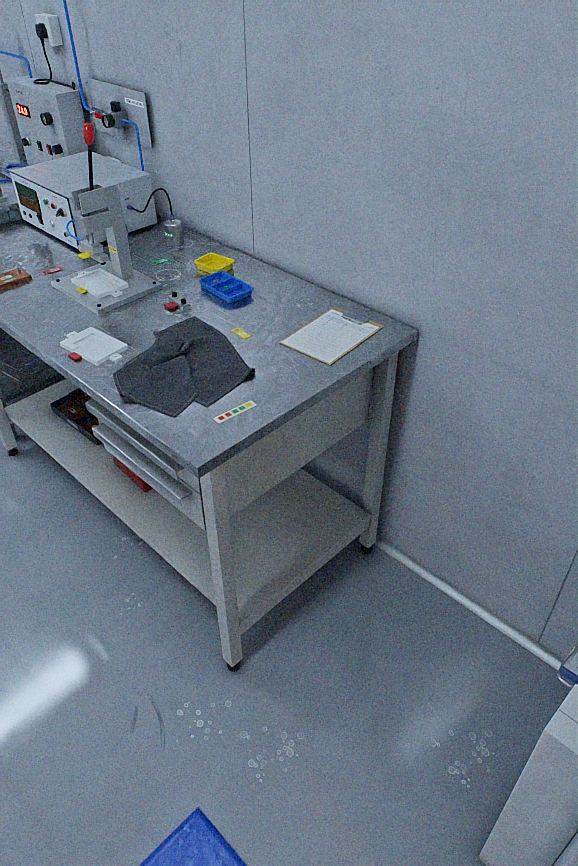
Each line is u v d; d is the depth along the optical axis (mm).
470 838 1513
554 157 1220
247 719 1736
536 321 1405
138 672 1844
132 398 1414
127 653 1890
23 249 2036
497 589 1898
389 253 1606
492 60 1218
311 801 1577
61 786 1609
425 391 1736
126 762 1652
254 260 1960
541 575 1746
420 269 1561
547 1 1109
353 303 1748
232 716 1742
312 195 1699
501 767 1635
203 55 1745
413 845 1502
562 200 1246
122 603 2024
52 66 2295
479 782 1608
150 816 1555
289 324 1666
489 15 1186
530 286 1377
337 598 2032
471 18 1210
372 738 1694
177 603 2023
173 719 1738
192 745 1684
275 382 1468
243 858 1485
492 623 1956
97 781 1617
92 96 2173
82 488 2420
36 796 1592
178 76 1854
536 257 1337
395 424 1882
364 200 1585
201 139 1909
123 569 2127
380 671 1840
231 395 1431
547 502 1615
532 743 1680
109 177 2042
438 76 1307
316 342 1591
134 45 1928
